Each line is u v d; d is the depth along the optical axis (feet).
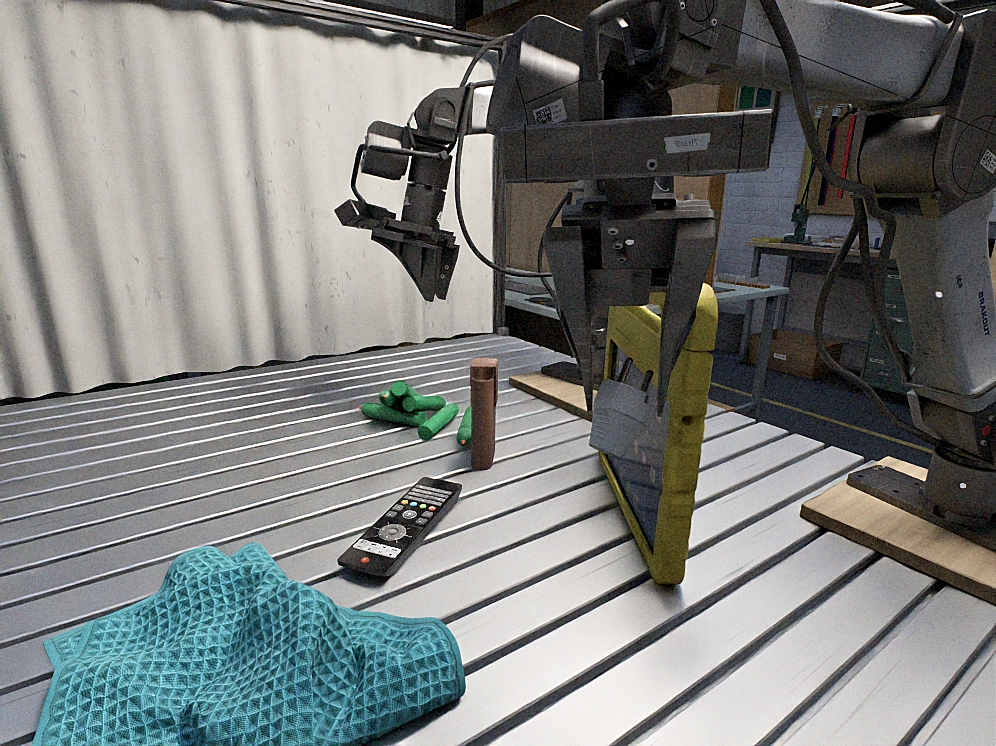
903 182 1.476
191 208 3.268
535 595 1.625
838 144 13.318
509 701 1.281
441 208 2.710
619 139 0.881
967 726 1.227
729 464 2.443
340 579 1.675
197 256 3.341
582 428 2.793
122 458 2.407
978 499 1.822
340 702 1.217
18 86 2.718
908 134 1.444
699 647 1.444
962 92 1.302
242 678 1.216
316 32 3.425
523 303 7.164
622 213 1.026
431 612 1.551
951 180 1.360
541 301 7.099
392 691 1.191
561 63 1.133
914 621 1.540
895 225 1.532
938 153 1.358
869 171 1.552
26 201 2.820
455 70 3.997
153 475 2.255
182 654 1.285
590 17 0.860
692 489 1.546
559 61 1.134
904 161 1.446
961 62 1.303
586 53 0.874
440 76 3.957
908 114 1.518
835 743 1.188
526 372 3.649
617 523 1.990
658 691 1.313
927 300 1.615
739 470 2.391
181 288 3.364
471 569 1.732
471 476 2.301
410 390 2.736
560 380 3.326
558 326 9.718
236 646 1.308
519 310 10.523
